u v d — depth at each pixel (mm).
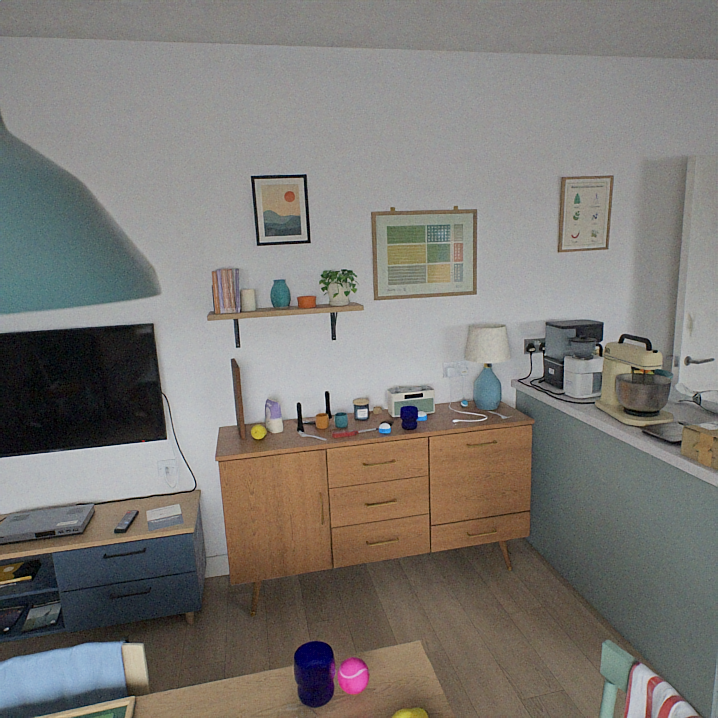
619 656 1037
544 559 2852
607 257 2989
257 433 2449
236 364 2496
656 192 2979
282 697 1120
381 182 2647
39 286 468
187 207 2480
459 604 2525
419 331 2835
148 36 2273
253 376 2692
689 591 1891
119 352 2435
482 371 2775
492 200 2786
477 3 2099
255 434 2451
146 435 2530
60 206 517
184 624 2472
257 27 2231
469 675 2106
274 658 2239
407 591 2638
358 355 2788
